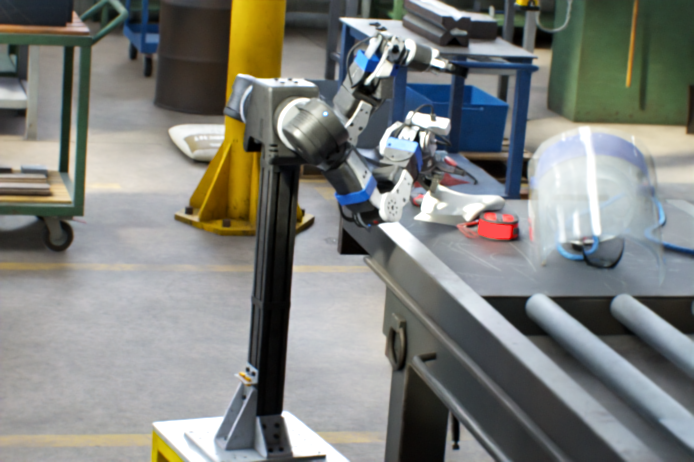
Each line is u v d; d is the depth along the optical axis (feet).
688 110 34.517
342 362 19.373
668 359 10.707
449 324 10.837
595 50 34.634
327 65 34.720
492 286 11.044
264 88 11.717
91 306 20.636
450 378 10.958
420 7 25.486
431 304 11.185
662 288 11.301
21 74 31.097
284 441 12.268
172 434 12.497
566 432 9.011
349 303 21.590
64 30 22.032
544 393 9.313
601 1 34.425
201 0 32.227
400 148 11.993
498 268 11.475
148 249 23.278
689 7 34.910
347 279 22.624
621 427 8.711
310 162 11.488
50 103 32.637
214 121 32.138
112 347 19.244
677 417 8.880
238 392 12.339
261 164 11.988
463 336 10.583
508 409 9.684
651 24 34.796
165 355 19.128
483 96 30.058
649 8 34.706
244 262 23.029
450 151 27.406
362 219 11.791
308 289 22.044
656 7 34.737
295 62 39.517
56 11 22.201
